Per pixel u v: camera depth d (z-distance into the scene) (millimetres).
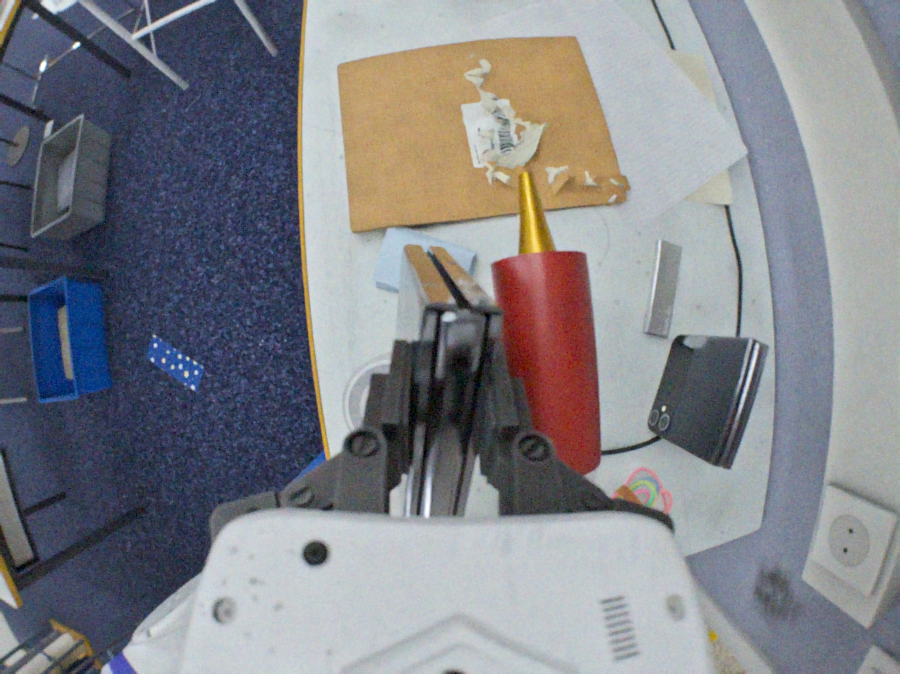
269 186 1213
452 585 56
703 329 350
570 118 339
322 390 363
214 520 81
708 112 329
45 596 1365
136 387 1259
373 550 61
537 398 180
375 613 51
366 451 96
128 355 1255
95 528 1304
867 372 189
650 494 351
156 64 987
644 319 352
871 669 123
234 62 1195
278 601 51
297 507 85
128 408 1265
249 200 1217
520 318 182
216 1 1182
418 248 188
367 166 347
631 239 349
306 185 355
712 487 357
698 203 345
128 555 1302
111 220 1235
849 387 209
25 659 948
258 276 1226
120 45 1200
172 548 1287
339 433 364
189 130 1211
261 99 1200
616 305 352
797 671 225
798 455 313
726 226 345
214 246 1227
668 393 329
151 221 1230
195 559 1285
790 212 301
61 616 1367
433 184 346
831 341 266
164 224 1229
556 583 56
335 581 55
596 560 60
